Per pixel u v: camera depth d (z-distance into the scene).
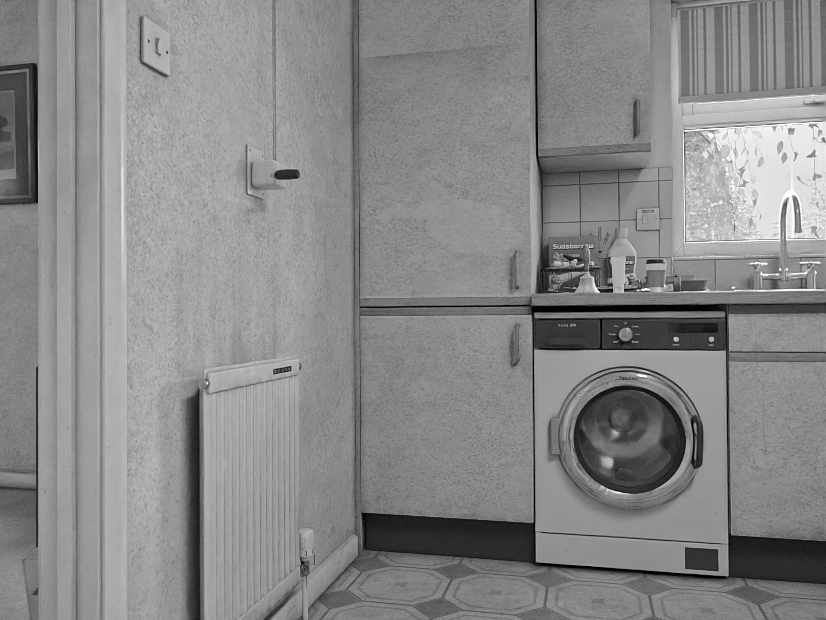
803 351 2.177
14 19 3.554
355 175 2.523
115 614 1.218
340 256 2.381
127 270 1.280
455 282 2.431
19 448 3.523
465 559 2.457
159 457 1.370
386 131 2.494
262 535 1.668
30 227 3.521
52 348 1.222
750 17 2.800
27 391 3.515
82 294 1.209
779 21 2.774
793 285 2.708
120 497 1.230
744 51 2.800
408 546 2.522
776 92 2.766
